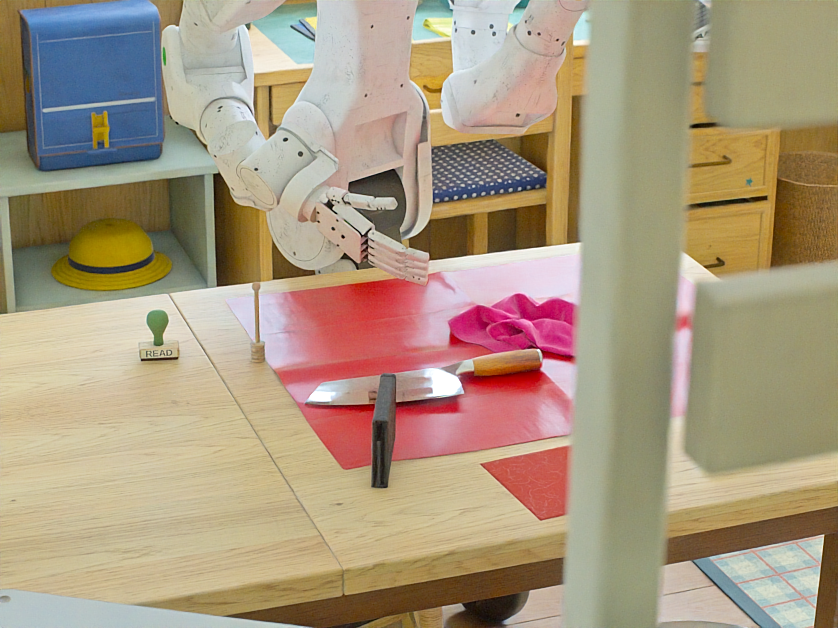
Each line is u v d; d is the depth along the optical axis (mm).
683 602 3528
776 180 4483
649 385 807
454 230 4876
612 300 790
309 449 2404
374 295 2855
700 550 2389
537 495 2300
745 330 779
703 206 4752
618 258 781
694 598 3541
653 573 845
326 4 2903
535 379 2591
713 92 750
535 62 2908
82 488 2304
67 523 2225
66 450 2393
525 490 2311
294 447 2409
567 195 4123
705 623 2331
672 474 2350
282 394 2547
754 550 3690
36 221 4487
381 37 2906
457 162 4222
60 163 4139
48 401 2520
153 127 4168
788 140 5109
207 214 4233
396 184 3064
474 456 2391
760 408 796
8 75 4346
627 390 804
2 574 2117
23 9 4301
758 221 4484
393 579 2169
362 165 3003
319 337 2713
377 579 2162
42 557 2153
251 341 2638
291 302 2827
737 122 742
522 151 4805
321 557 2163
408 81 2990
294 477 2336
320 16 2926
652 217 778
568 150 4084
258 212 4086
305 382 2577
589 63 779
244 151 2739
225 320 2768
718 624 2329
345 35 2899
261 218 4086
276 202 2704
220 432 2444
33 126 4128
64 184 4086
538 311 2751
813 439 811
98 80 4087
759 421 798
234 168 2751
